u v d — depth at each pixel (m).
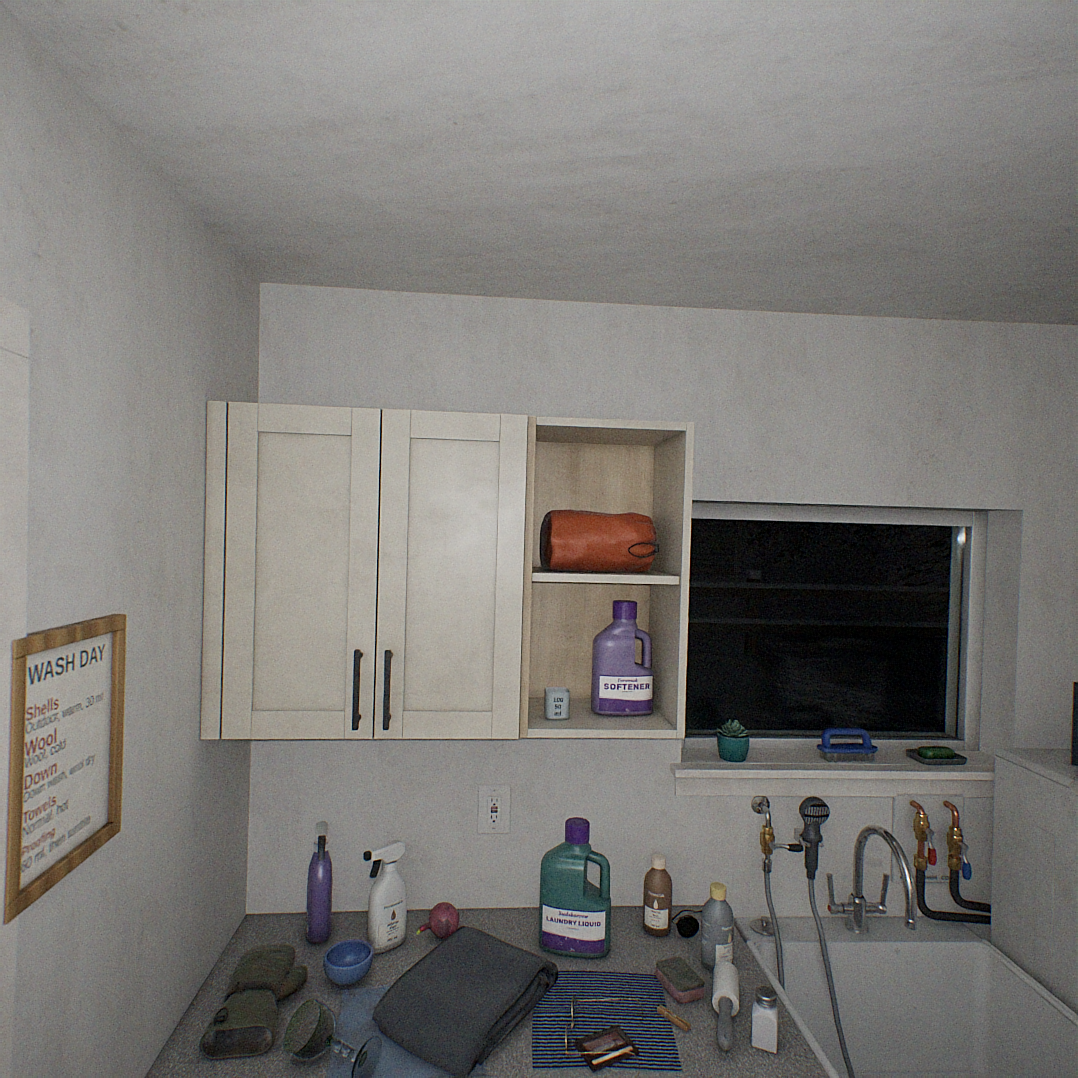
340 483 1.433
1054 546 1.896
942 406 1.862
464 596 1.459
